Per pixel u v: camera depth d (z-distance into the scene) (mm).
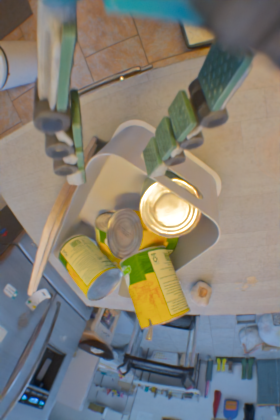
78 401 1443
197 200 243
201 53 867
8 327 937
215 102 79
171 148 118
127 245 303
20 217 534
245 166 298
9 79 814
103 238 369
